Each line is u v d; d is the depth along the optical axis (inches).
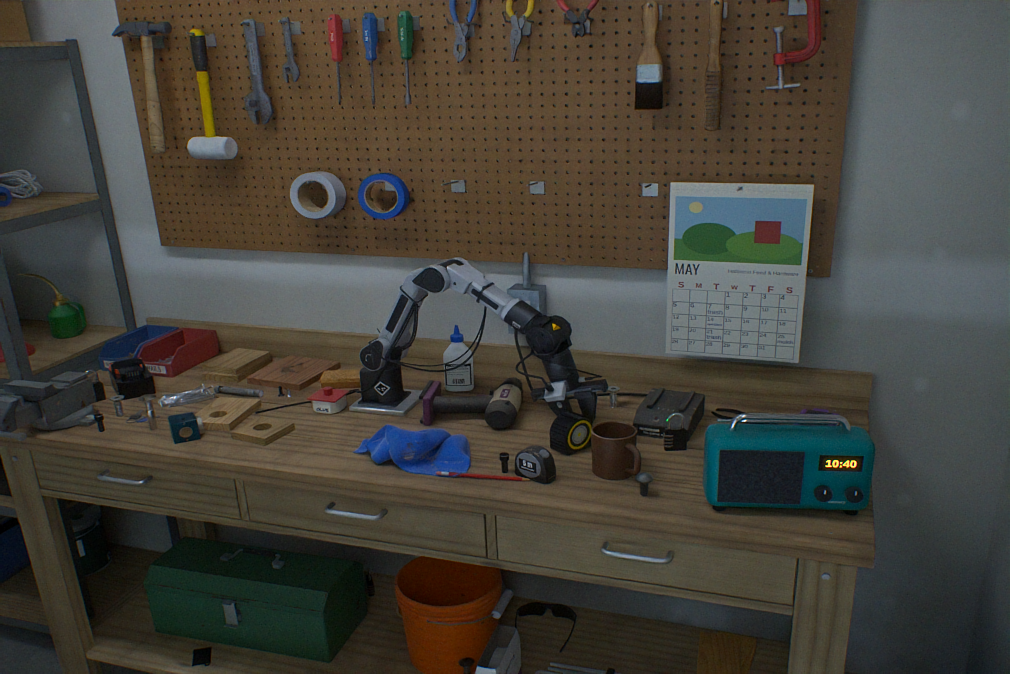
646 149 73.26
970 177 67.34
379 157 81.12
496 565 67.00
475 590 87.60
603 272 79.40
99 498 78.28
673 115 71.59
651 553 62.26
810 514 59.77
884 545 80.46
